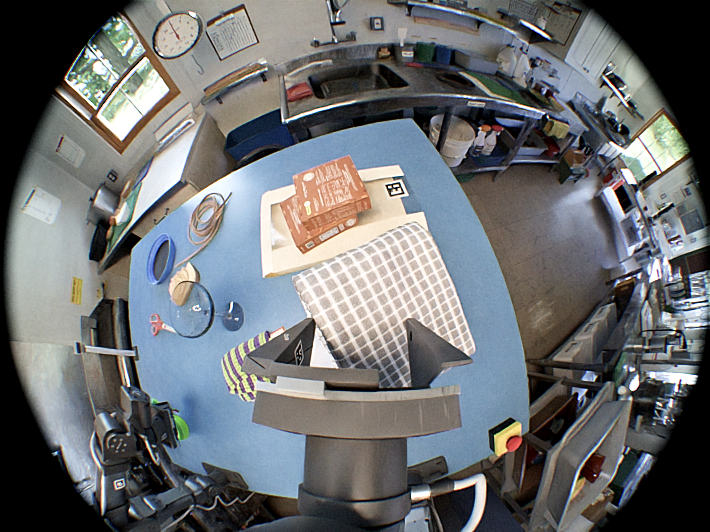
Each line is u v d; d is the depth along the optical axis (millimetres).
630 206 953
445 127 824
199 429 375
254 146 1023
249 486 319
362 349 182
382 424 77
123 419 98
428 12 386
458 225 458
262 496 748
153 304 486
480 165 1198
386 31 578
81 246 420
